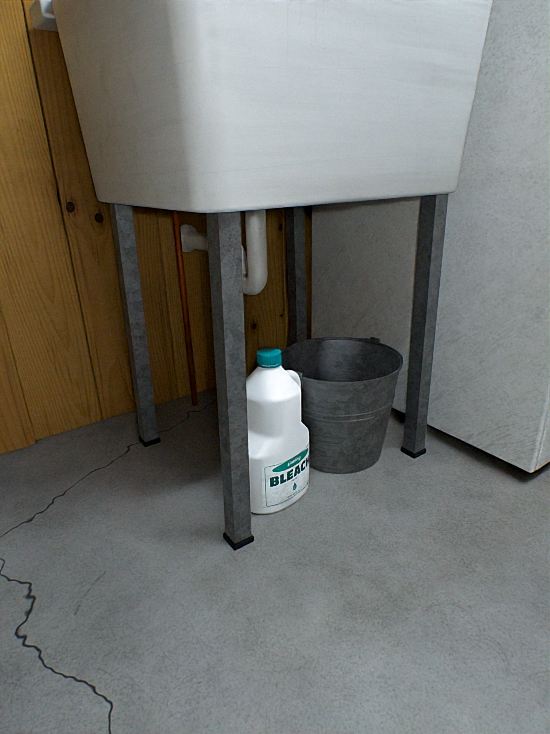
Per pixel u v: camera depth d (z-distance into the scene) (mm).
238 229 609
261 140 568
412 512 858
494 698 556
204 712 551
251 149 565
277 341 1460
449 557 757
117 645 633
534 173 765
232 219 600
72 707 561
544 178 755
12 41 879
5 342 1012
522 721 532
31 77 911
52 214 1003
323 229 1207
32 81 914
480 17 698
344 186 665
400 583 713
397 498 895
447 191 794
